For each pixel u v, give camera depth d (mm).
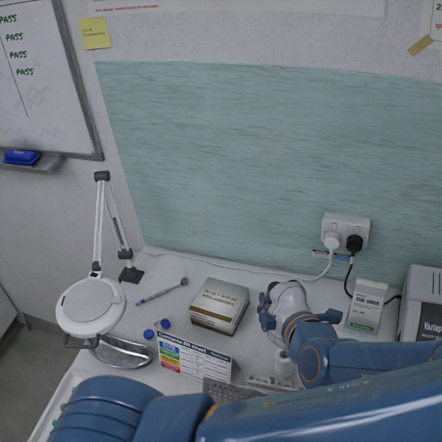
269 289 688
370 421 257
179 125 1050
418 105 813
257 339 1107
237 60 893
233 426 281
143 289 1267
